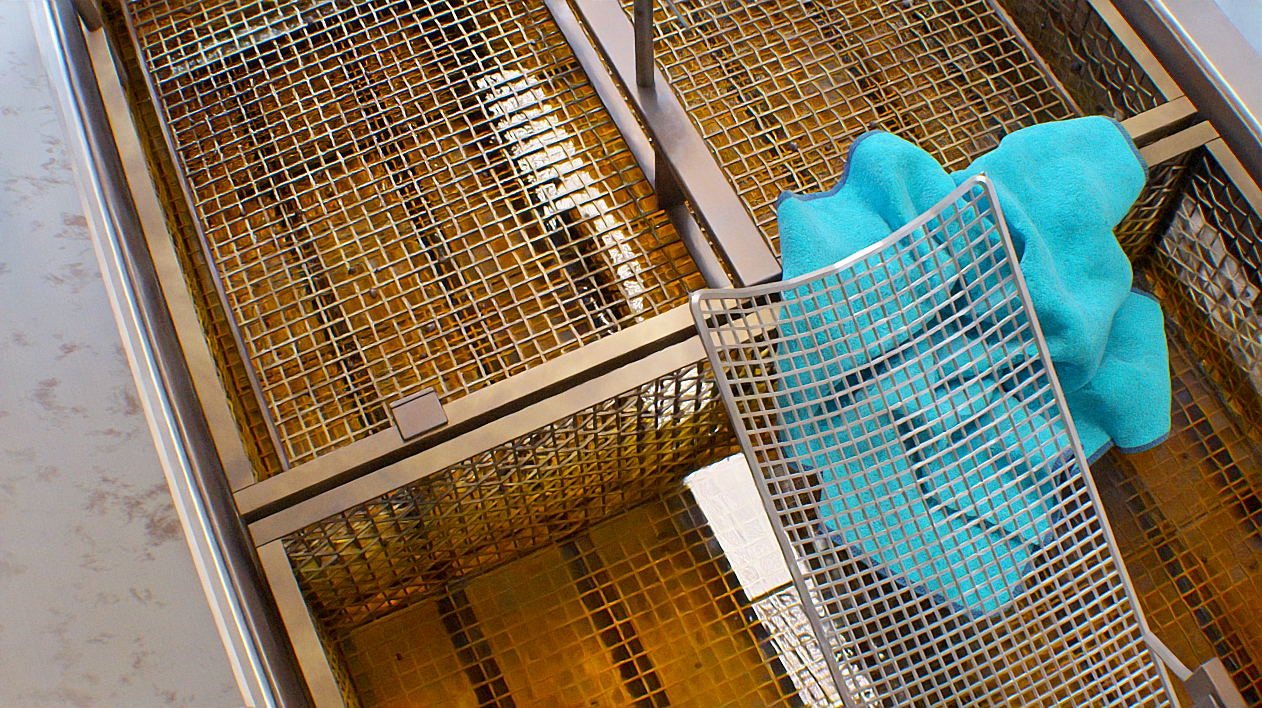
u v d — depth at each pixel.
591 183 0.799
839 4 0.859
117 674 0.540
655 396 0.704
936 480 0.703
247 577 0.643
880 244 0.560
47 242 0.652
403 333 0.756
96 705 0.527
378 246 0.782
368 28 0.855
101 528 0.576
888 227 0.706
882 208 0.707
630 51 0.753
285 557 0.633
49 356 0.614
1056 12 0.833
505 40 0.849
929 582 0.687
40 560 0.552
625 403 0.701
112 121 0.750
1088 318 0.684
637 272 0.772
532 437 0.684
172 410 0.653
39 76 0.714
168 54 0.853
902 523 0.563
